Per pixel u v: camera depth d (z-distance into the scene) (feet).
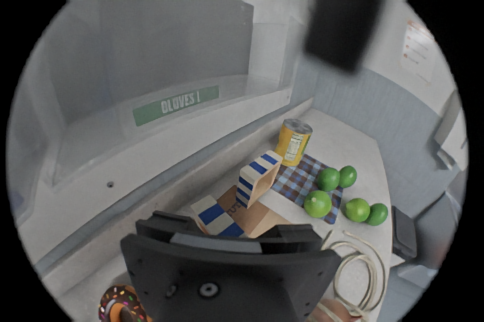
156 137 0.496
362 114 1.960
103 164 0.356
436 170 1.004
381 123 1.750
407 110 1.264
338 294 0.377
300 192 0.975
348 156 1.397
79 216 0.309
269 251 0.200
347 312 0.245
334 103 2.254
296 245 0.217
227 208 0.842
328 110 2.403
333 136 1.723
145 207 0.579
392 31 0.788
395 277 1.716
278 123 1.449
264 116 1.230
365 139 1.844
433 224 0.875
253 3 0.441
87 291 0.273
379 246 0.594
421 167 1.305
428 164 1.156
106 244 0.435
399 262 1.190
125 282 0.417
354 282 0.457
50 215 0.195
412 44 0.630
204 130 0.692
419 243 1.045
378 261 0.511
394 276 1.761
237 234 0.472
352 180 0.891
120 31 0.207
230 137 0.976
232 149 0.969
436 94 0.658
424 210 1.314
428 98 0.832
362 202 0.710
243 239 0.205
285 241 0.201
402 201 1.793
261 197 0.937
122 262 0.494
